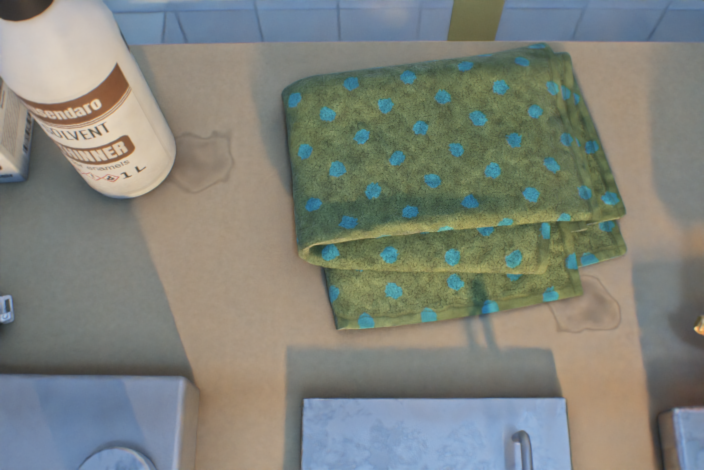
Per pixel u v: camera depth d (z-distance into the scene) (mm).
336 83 612
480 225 575
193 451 534
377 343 573
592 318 576
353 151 597
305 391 560
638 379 558
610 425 546
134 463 476
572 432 545
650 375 559
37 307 589
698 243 596
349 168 591
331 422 540
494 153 594
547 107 615
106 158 549
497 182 584
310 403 545
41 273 599
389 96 612
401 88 615
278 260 599
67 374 569
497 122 604
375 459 530
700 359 562
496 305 576
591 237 595
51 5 432
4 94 594
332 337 575
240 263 598
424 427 537
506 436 534
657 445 540
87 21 448
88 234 610
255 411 556
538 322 576
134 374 568
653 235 599
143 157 574
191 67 667
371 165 592
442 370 564
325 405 545
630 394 554
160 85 661
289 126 610
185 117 648
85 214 617
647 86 650
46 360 573
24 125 629
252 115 647
